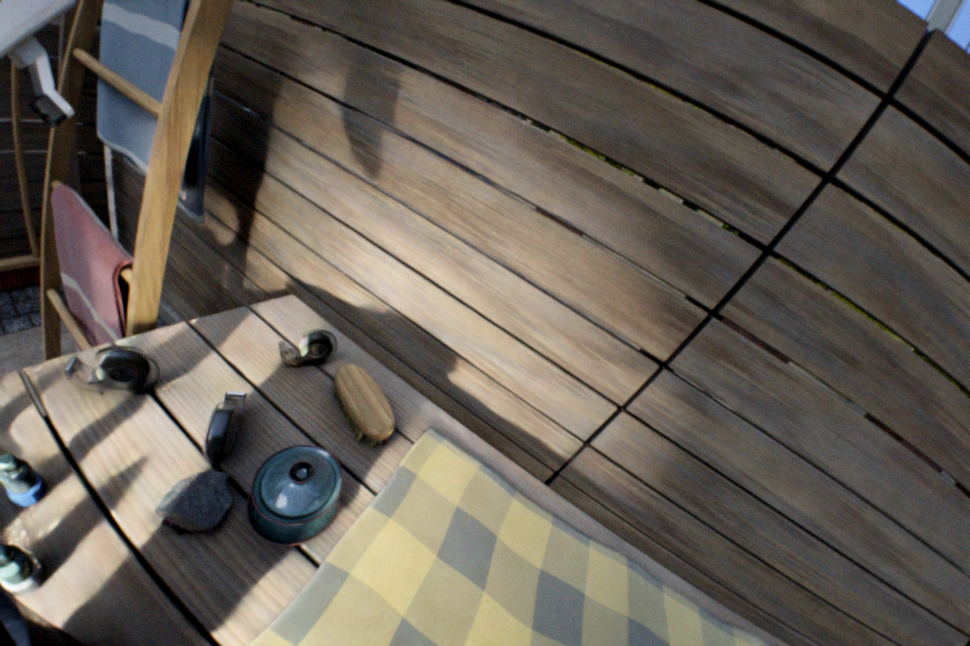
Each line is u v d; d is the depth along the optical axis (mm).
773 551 585
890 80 325
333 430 477
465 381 757
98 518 260
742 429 541
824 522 525
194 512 287
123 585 233
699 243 483
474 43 517
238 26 698
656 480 642
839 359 448
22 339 958
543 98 506
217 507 309
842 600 551
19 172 829
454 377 766
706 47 400
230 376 465
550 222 565
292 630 270
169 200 514
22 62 114
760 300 472
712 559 645
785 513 552
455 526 436
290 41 655
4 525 202
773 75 380
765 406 513
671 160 464
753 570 613
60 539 227
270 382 491
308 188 766
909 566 474
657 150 467
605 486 695
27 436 269
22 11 99
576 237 555
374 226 722
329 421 486
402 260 720
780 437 517
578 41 459
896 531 472
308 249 832
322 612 293
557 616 389
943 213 340
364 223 730
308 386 520
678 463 611
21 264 950
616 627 406
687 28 401
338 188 729
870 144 358
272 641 256
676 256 502
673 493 636
